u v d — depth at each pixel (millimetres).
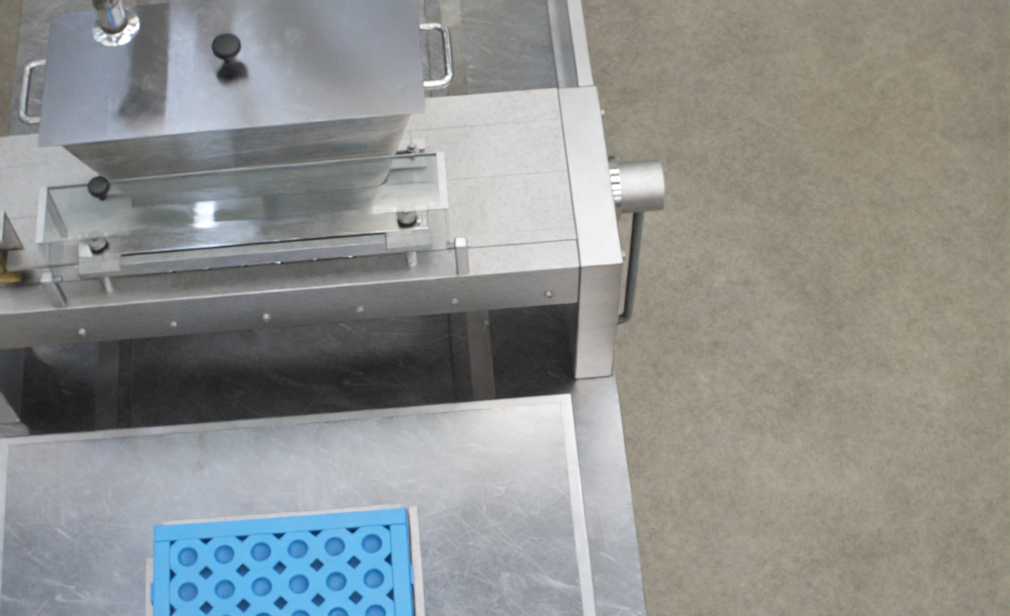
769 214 3135
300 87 1656
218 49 1647
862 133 3229
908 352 2973
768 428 2903
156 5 1719
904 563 2763
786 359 2973
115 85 1665
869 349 2979
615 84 3304
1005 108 3254
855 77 3301
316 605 1733
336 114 1637
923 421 2900
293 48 1682
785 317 3018
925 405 2917
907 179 3170
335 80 1659
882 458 2866
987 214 3124
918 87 3286
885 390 2935
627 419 2920
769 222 3126
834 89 3287
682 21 3386
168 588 1733
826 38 3355
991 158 3191
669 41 3359
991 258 3072
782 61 3326
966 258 3074
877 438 2886
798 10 3396
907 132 3228
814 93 3282
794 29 3369
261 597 1726
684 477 2859
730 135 3233
